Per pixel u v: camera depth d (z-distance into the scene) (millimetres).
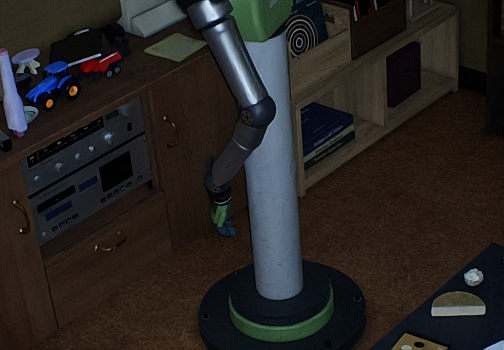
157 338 3601
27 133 3174
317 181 4332
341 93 4602
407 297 3679
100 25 3788
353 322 3520
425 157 4420
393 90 4607
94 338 3623
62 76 3333
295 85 4061
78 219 3410
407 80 4671
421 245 3920
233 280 3603
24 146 3111
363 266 3844
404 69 4626
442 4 4700
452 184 4238
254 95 2867
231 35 2827
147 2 3703
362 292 3722
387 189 4245
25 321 3314
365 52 4344
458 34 4737
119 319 3699
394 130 4620
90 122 3322
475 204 4110
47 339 3634
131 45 3626
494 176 4262
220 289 3721
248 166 3278
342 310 3576
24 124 3128
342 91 4593
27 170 3195
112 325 3674
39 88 3266
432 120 4667
